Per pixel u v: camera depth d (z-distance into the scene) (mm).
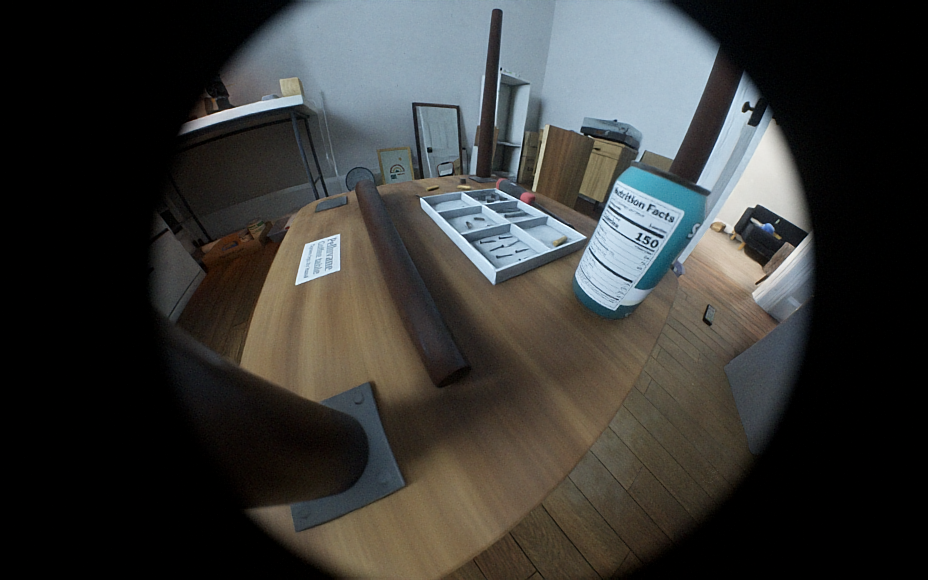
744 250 1779
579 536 195
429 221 260
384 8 670
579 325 143
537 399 100
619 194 101
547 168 508
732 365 410
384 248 155
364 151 1287
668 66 751
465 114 1528
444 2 786
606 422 88
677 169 143
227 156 690
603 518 215
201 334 368
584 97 1401
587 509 232
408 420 86
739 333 572
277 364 92
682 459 269
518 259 197
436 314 115
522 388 105
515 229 234
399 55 947
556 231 263
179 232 572
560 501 250
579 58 1225
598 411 93
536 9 1035
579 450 77
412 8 742
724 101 81
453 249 210
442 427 85
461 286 167
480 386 104
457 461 73
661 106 944
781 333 265
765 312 702
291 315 123
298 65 658
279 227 943
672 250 88
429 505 57
